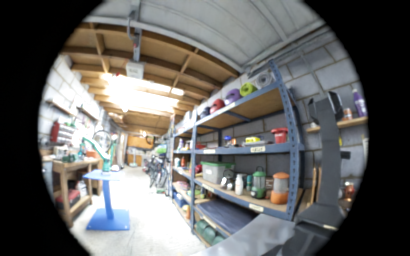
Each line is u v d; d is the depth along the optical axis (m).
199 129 1.666
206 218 0.833
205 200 1.272
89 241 0.329
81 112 1.212
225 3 0.327
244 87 0.688
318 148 0.472
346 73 0.233
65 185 0.460
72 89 0.821
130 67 0.860
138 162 6.119
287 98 0.404
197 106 2.527
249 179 0.718
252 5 0.302
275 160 0.791
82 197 0.796
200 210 0.986
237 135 1.263
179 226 1.163
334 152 0.096
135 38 0.560
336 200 0.061
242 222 0.664
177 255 0.606
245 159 1.101
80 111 1.144
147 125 4.175
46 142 0.403
